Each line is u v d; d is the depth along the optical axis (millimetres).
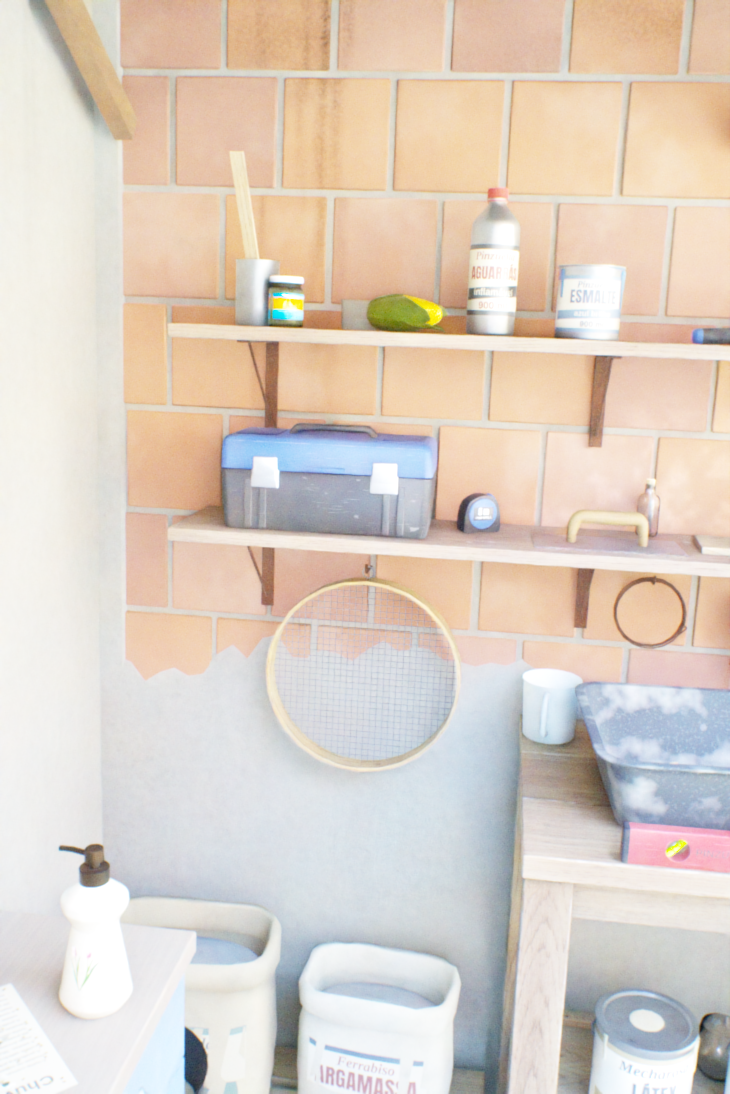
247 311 1773
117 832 2184
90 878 1056
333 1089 1922
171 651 2095
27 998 1102
